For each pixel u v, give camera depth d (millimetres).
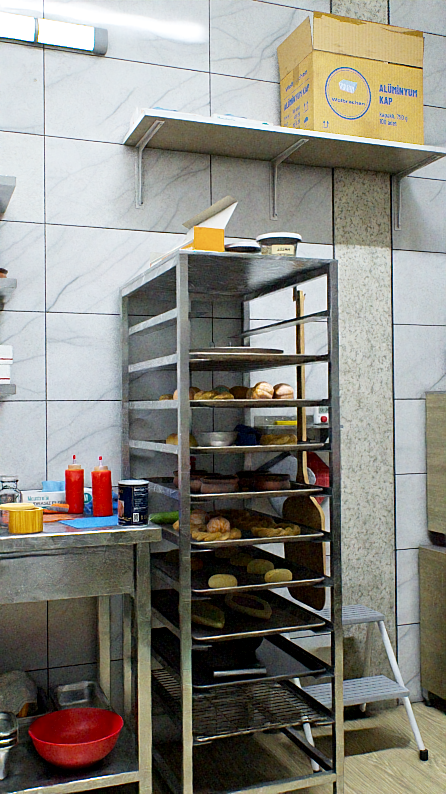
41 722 2254
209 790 2435
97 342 2718
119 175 2755
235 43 2919
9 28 2588
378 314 3104
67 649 2664
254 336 2926
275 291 2612
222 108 2896
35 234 2650
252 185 2933
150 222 2792
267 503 2934
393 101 2811
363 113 2767
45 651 2638
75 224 2698
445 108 3247
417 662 3152
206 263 2236
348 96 2747
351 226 3072
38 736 2220
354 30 2756
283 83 2922
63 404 2673
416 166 3027
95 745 2098
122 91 2765
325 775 2220
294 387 2981
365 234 3095
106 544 2091
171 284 2601
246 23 2936
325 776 2220
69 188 2693
